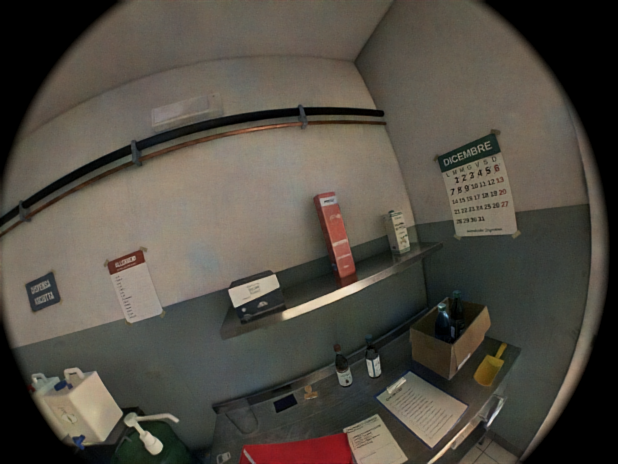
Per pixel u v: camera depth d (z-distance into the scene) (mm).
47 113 361
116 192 578
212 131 692
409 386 582
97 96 495
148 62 504
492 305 608
